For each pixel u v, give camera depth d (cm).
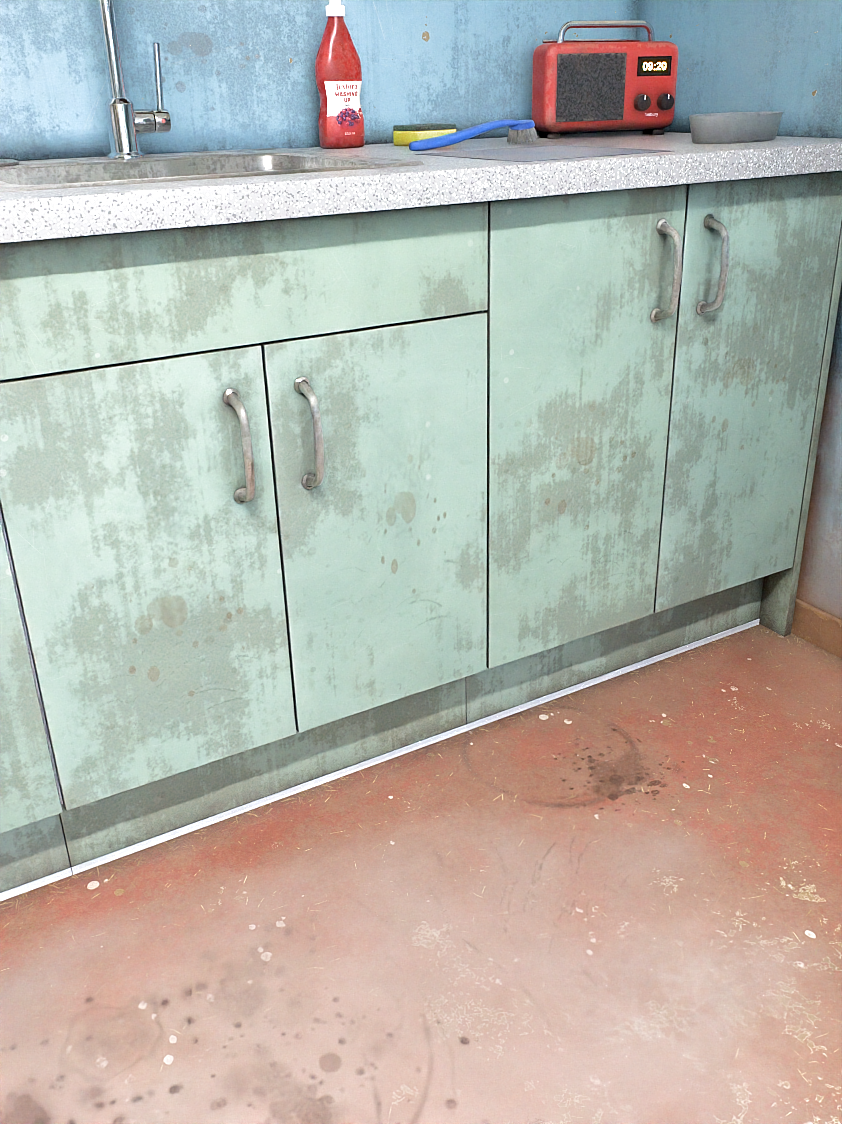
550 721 175.6
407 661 153.0
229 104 167.0
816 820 150.8
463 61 185.1
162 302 115.7
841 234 168.6
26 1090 112.7
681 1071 113.2
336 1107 110.1
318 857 145.8
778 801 154.9
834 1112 108.3
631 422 159.3
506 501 151.9
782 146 151.0
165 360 118.3
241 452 127.2
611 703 180.2
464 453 144.9
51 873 142.0
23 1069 115.2
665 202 147.5
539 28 190.5
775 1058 114.4
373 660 149.6
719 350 163.6
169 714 135.2
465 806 155.4
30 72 151.0
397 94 181.0
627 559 169.7
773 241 161.2
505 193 128.9
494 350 141.3
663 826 150.3
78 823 141.4
